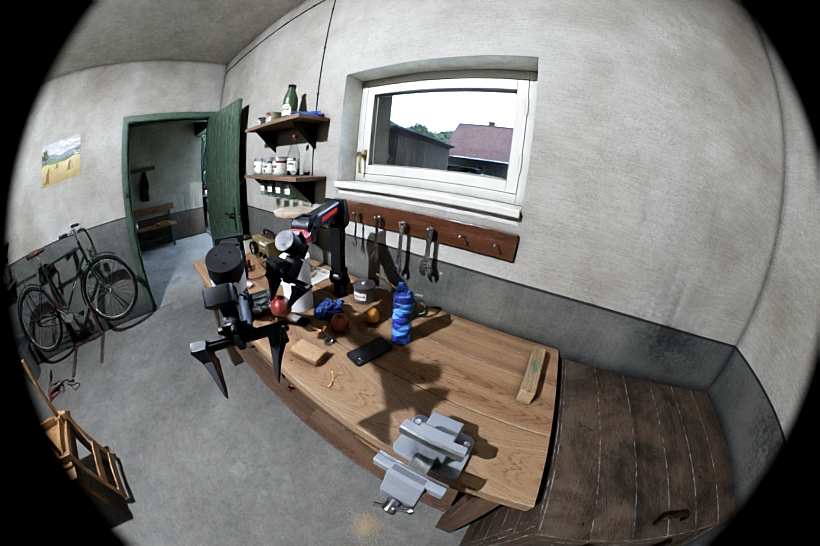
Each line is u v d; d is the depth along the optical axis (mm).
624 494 257
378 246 1156
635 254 619
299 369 644
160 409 820
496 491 351
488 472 400
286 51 1156
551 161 697
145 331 1358
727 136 295
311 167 1261
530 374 652
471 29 664
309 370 650
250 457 854
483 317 976
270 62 1264
